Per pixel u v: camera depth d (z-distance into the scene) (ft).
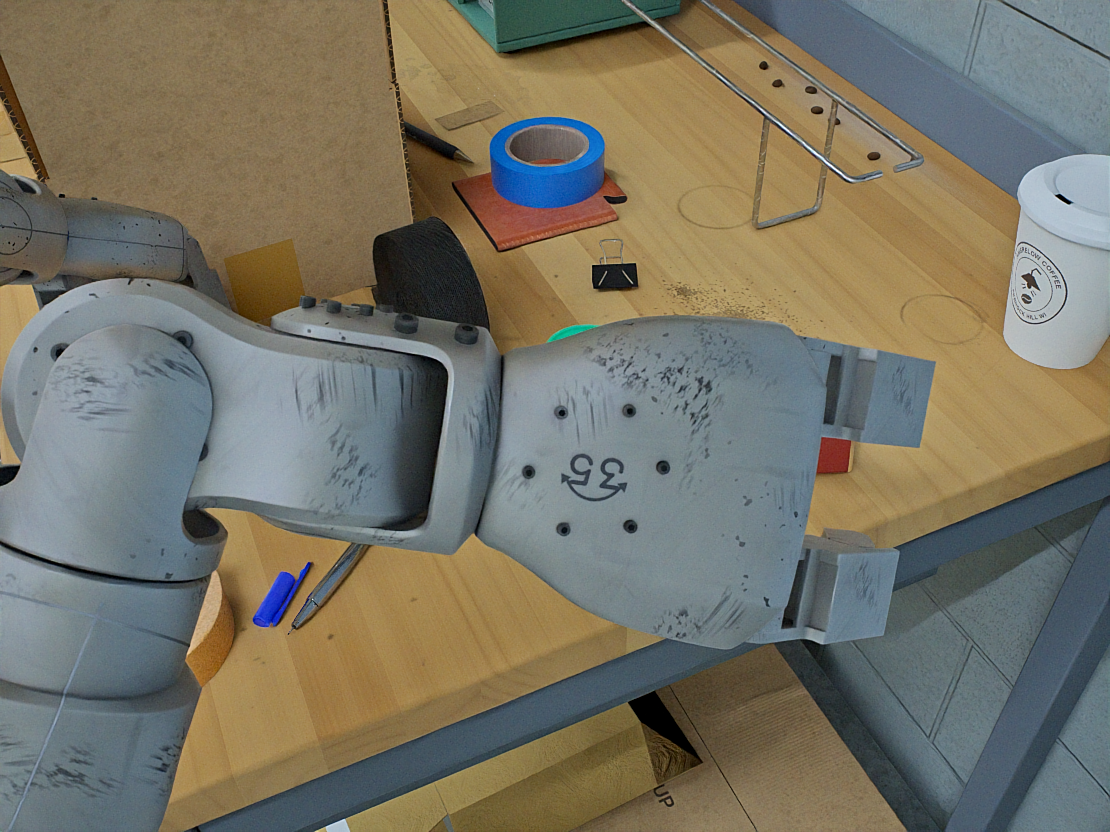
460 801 3.855
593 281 2.546
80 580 0.800
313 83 2.236
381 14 2.238
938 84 2.948
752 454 0.891
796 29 3.468
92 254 1.802
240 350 0.833
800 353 0.906
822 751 4.235
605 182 2.878
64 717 0.800
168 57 2.059
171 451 0.810
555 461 0.874
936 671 4.016
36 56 1.946
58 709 0.796
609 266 2.563
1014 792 3.565
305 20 2.141
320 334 0.860
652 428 0.879
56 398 0.791
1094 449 2.207
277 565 1.999
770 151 3.024
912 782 4.438
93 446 0.790
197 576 0.864
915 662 4.134
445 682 1.808
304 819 1.921
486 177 2.913
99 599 0.807
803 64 3.402
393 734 1.808
